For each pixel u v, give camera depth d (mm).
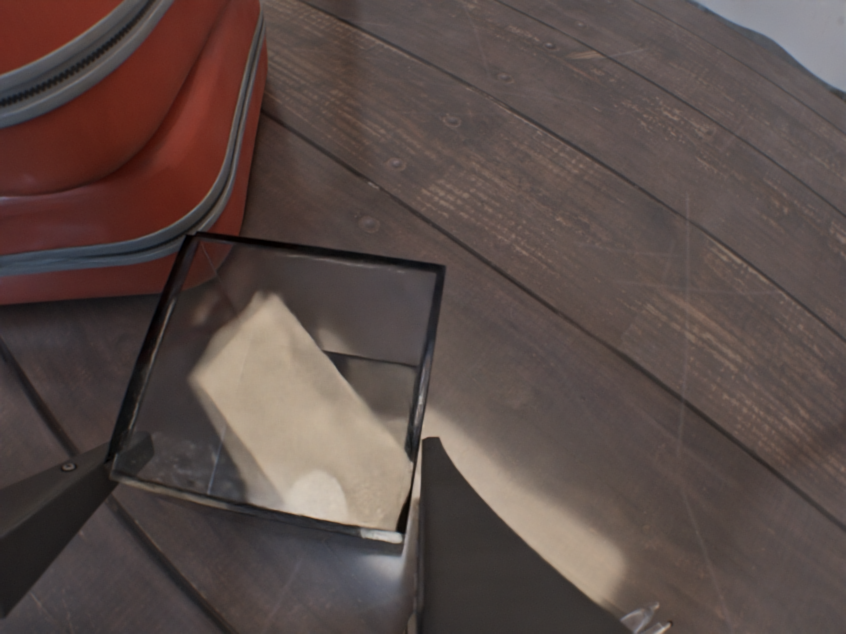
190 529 184
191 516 186
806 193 283
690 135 295
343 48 310
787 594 181
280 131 275
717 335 234
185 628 167
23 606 162
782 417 217
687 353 229
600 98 303
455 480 116
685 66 329
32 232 165
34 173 123
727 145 295
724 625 176
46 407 199
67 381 205
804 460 208
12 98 100
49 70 100
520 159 274
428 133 279
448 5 339
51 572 169
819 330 239
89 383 206
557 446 207
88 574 171
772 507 198
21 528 87
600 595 182
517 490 199
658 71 322
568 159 277
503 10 340
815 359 232
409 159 269
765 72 340
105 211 164
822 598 179
